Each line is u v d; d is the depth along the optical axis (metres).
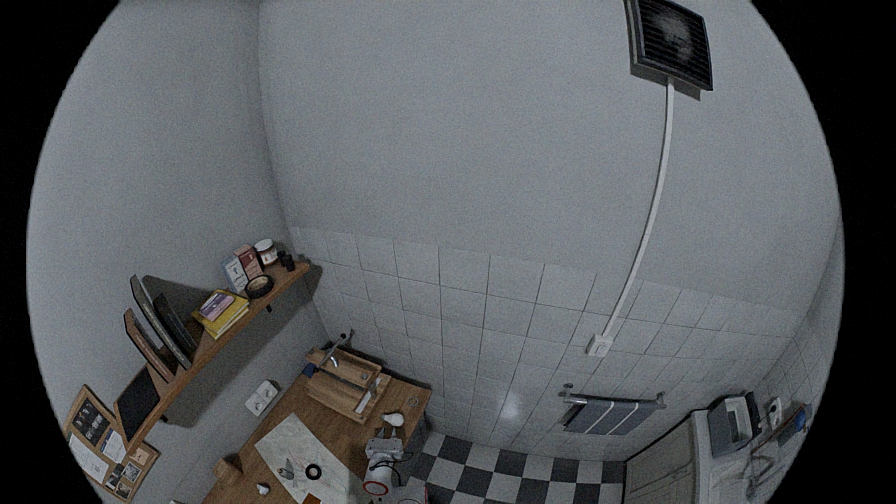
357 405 0.904
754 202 0.271
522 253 0.659
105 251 0.253
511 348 0.860
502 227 0.643
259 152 0.753
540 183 0.547
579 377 0.819
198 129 0.487
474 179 0.603
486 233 0.668
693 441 0.543
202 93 0.445
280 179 0.843
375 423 0.927
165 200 0.445
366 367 1.054
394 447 0.724
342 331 1.233
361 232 0.827
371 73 0.532
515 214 0.611
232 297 0.614
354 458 0.782
